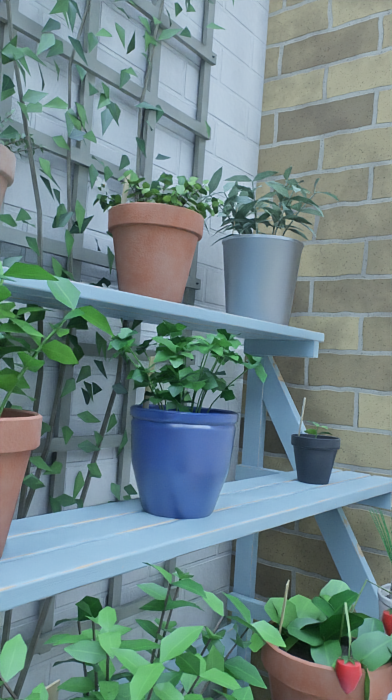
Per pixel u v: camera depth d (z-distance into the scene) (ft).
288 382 4.419
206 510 2.392
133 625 3.769
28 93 2.663
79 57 3.171
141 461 2.365
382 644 2.192
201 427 2.309
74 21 2.995
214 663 1.520
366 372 4.091
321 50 4.456
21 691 3.130
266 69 4.716
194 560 4.235
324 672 2.122
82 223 2.938
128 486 3.492
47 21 3.116
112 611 1.398
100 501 3.512
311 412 4.300
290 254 3.668
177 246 2.896
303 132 4.493
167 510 2.346
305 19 4.551
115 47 3.490
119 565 1.848
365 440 4.063
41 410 3.161
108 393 3.533
